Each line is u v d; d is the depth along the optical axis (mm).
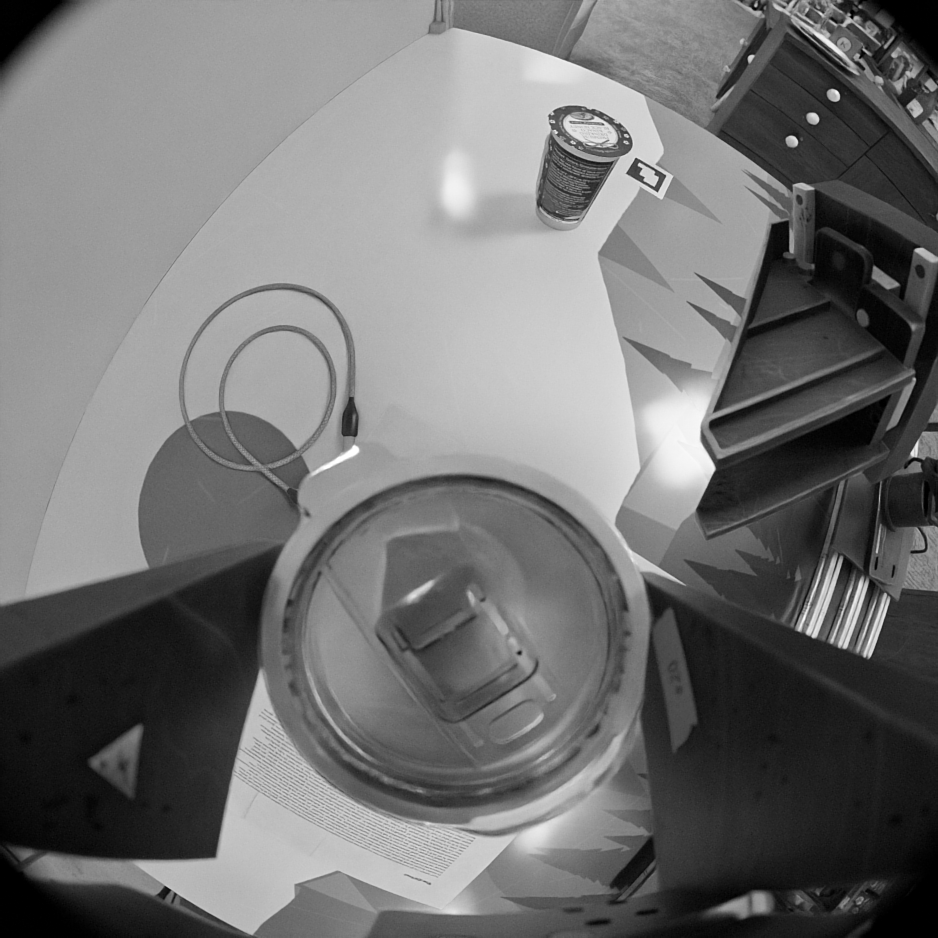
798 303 100
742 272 364
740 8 1974
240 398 309
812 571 325
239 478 301
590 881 267
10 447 213
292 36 242
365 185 345
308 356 318
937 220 578
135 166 210
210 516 295
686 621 66
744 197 385
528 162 362
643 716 73
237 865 244
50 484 277
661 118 395
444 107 368
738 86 868
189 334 313
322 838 261
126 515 288
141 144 200
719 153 395
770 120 770
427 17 365
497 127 367
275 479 295
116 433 296
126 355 306
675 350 342
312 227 335
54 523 278
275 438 307
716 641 56
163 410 303
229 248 327
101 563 279
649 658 76
